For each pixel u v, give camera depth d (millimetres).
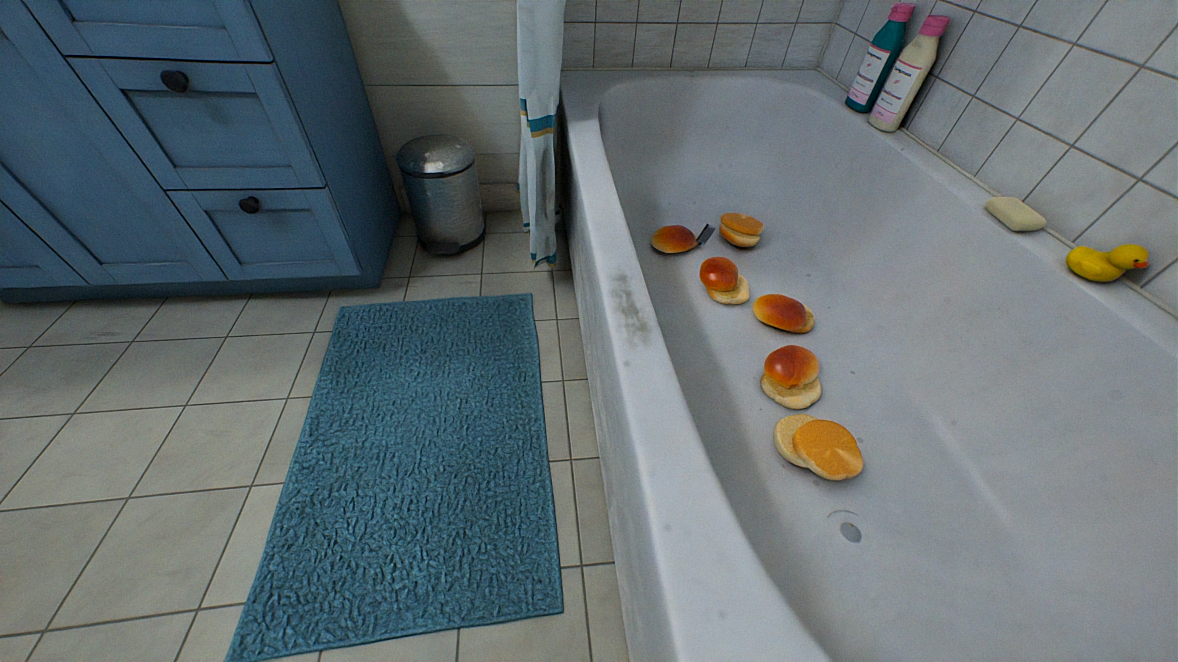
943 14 937
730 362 959
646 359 549
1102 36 695
